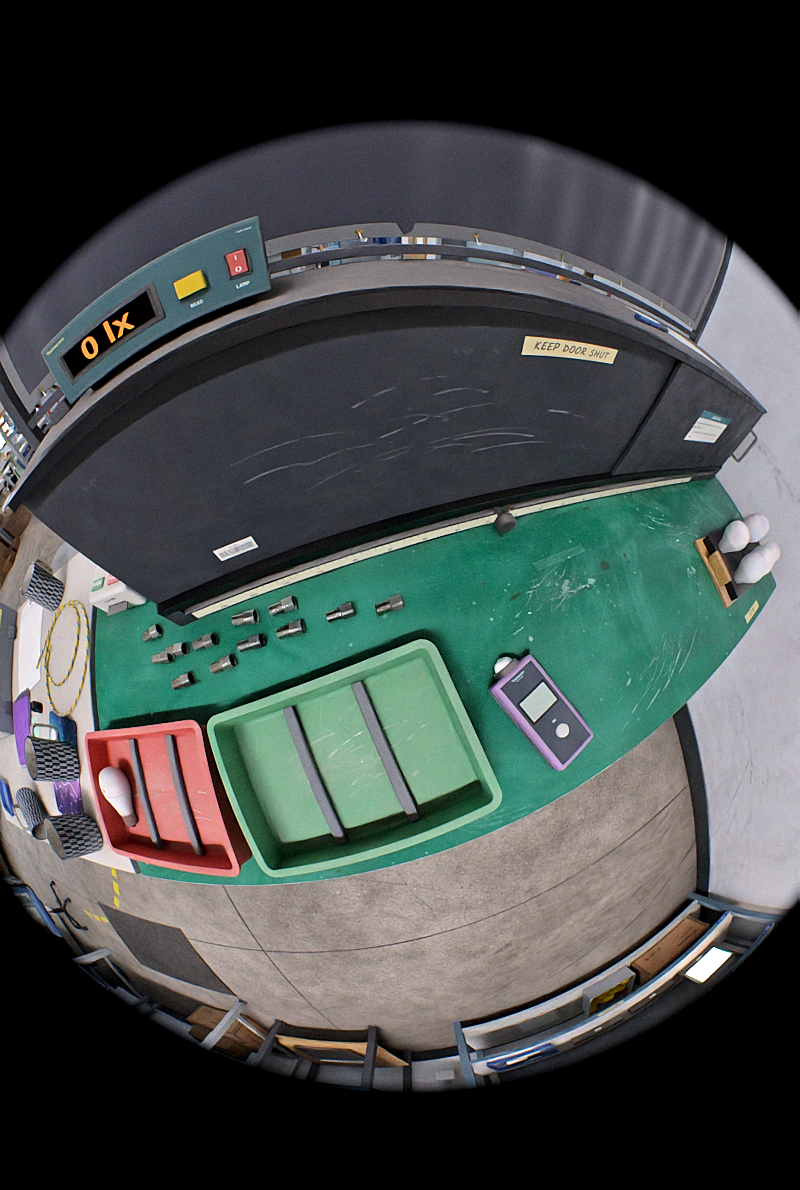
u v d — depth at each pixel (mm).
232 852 229
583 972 491
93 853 204
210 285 94
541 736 310
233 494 245
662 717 336
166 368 106
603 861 798
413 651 323
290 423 205
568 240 182
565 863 818
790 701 381
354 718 342
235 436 193
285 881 260
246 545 316
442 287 127
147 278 54
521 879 806
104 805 228
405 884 814
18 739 237
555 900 746
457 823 255
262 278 109
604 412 285
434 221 171
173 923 567
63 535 158
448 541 433
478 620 391
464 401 240
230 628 383
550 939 650
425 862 852
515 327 169
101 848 211
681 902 572
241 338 116
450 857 859
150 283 60
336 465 267
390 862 279
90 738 259
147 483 183
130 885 608
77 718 309
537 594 405
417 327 159
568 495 439
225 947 571
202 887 719
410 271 165
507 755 329
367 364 180
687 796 859
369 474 294
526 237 193
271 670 364
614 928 612
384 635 383
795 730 332
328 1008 439
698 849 700
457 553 426
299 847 278
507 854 855
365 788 311
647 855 772
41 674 326
